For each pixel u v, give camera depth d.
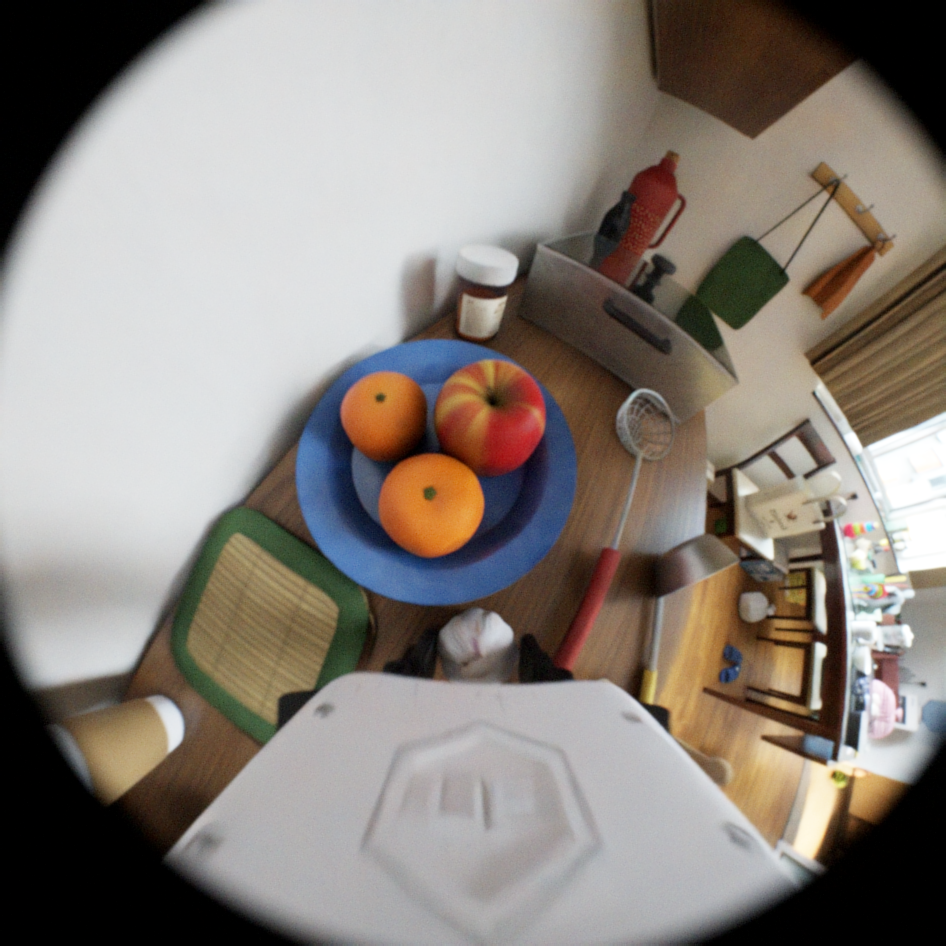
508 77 0.073
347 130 0.054
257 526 0.116
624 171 0.431
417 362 0.189
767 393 0.671
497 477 0.178
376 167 0.084
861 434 0.372
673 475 0.230
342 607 0.113
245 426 0.117
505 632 0.112
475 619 0.115
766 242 0.351
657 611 0.151
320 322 0.134
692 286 0.613
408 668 0.072
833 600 0.427
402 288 0.187
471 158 0.126
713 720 0.644
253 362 0.102
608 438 0.228
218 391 0.087
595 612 0.134
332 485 0.134
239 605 0.090
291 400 0.148
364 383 0.133
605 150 0.266
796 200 0.214
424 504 0.112
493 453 0.128
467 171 0.135
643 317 0.203
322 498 0.126
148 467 0.057
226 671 0.067
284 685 0.078
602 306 0.200
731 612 0.990
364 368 0.170
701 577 0.118
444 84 0.059
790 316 0.438
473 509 0.120
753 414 0.775
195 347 0.064
